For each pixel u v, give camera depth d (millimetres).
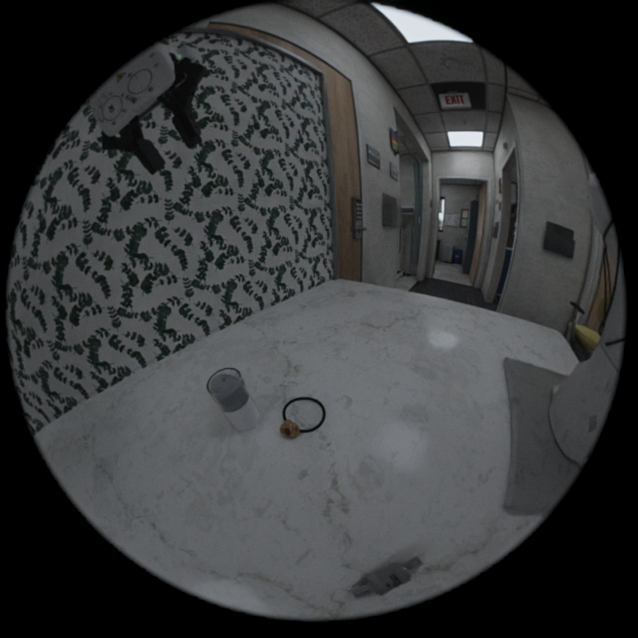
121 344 260
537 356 222
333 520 104
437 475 125
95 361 208
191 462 151
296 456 174
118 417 179
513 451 102
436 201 2557
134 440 153
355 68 528
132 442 149
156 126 175
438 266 4247
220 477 142
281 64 271
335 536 88
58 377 120
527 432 107
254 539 82
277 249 547
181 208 303
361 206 910
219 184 349
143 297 289
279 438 196
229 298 463
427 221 2594
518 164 685
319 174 588
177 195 286
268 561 61
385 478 138
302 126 454
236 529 89
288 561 63
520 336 297
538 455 70
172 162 246
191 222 332
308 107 434
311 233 645
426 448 159
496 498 67
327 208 676
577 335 417
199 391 265
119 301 247
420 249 2888
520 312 1096
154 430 180
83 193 120
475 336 337
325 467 160
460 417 182
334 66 434
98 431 135
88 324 193
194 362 338
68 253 132
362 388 263
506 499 57
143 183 218
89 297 190
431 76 551
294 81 342
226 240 413
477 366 257
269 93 316
